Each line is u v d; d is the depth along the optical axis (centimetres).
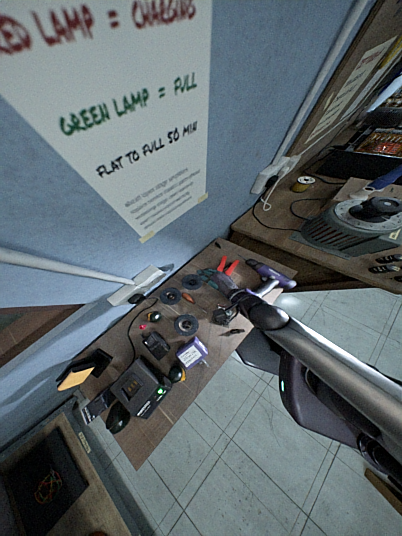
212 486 75.0
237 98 18.7
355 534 64.2
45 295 19.8
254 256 58.0
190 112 15.6
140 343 46.0
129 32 9.1
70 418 88.3
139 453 33.8
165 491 75.8
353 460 74.4
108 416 35.7
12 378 29.5
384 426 13.6
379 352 95.3
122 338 47.4
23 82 7.8
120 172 14.9
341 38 23.4
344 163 68.0
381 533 63.6
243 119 22.4
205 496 73.6
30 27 7.0
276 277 47.3
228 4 11.5
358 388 15.2
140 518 72.4
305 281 81.2
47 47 7.6
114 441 87.4
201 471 77.9
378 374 16.0
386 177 53.1
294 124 35.0
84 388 41.5
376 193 56.3
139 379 37.1
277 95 24.0
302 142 49.1
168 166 18.7
